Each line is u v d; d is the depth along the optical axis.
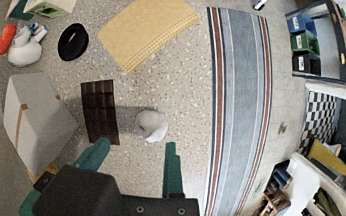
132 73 0.194
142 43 0.164
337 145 1.027
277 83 1.103
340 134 1.199
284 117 1.212
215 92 1.106
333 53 0.533
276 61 1.040
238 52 1.015
